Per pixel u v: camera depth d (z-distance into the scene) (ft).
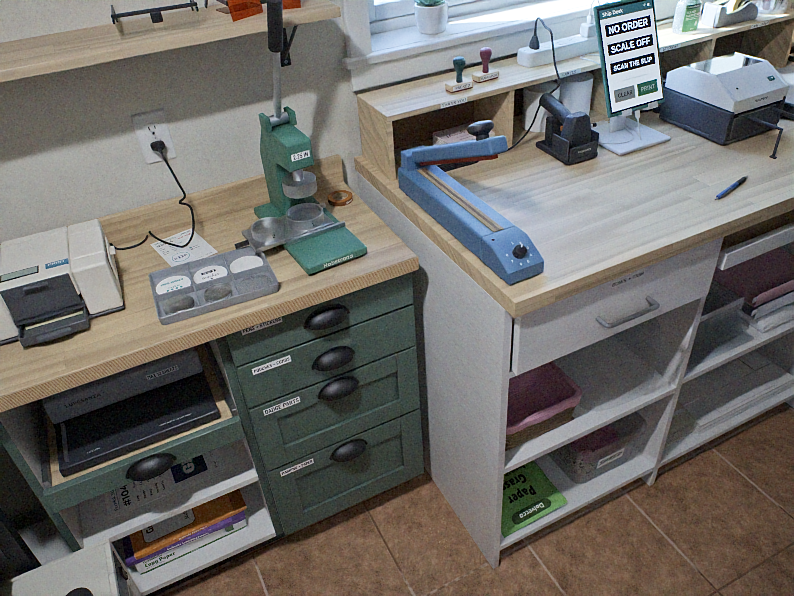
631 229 4.264
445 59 5.347
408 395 5.360
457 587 5.482
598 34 4.861
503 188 4.821
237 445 5.463
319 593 5.520
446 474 5.919
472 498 5.485
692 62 6.030
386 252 4.538
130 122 4.559
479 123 3.736
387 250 4.557
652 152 5.129
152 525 5.435
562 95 5.638
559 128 5.208
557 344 4.190
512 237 3.930
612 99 5.009
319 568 5.702
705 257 4.430
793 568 5.422
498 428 4.519
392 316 4.808
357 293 4.540
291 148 4.242
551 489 5.721
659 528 5.795
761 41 6.495
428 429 5.973
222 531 5.549
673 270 4.340
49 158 4.447
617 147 5.159
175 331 3.991
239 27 3.931
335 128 5.287
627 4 4.906
